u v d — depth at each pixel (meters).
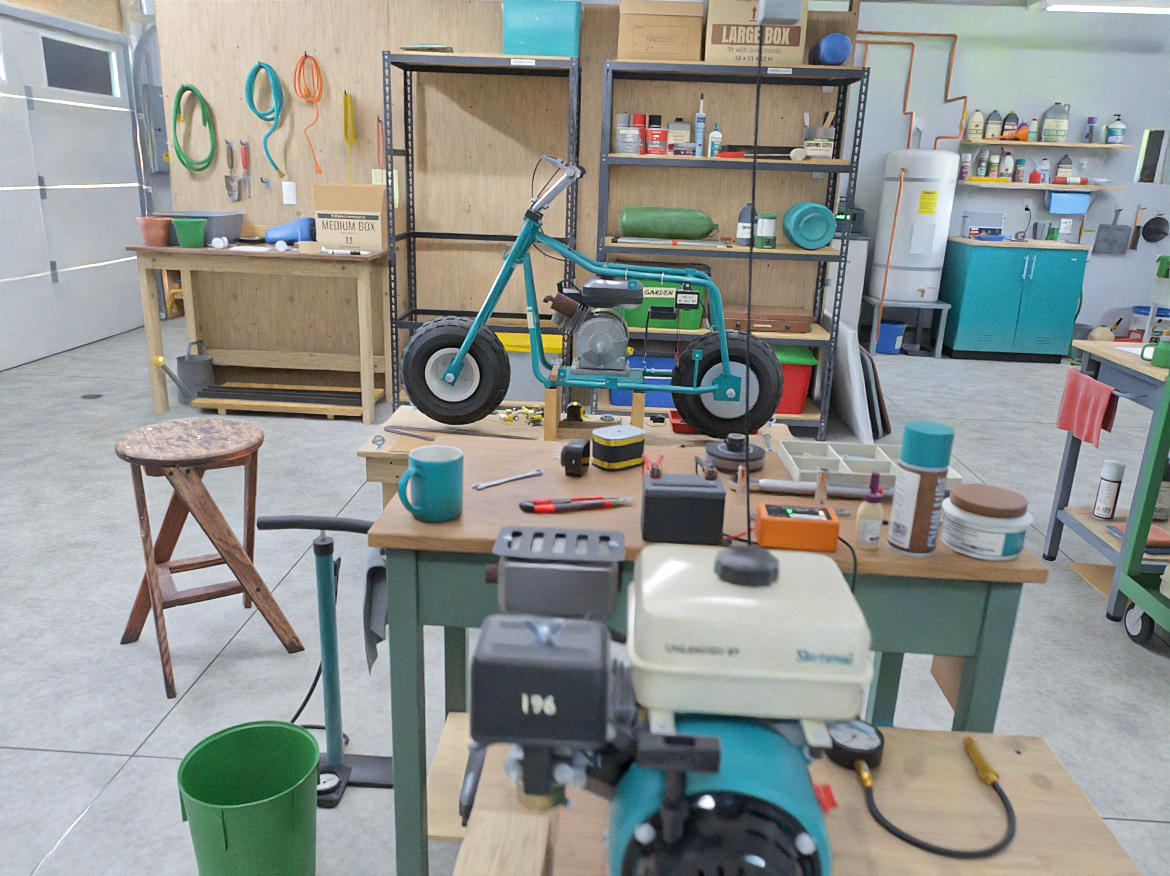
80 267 6.042
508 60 4.077
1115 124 6.636
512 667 0.704
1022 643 2.615
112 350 6.013
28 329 5.540
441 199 4.748
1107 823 1.886
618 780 0.816
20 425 4.312
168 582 2.309
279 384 5.104
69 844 1.722
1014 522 1.210
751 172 4.626
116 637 2.463
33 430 4.243
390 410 4.816
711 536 1.235
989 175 6.840
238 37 4.557
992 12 6.573
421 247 4.829
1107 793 1.980
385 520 1.284
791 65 4.034
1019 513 1.209
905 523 1.222
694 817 0.726
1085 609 2.841
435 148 4.671
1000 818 1.044
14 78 5.304
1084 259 6.488
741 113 4.543
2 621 2.523
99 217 6.226
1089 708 2.301
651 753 0.691
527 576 0.915
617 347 2.813
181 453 2.121
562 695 0.707
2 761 1.948
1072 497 3.864
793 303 4.817
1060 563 3.182
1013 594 1.240
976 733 1.203
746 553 0.825
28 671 2.287
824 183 4.624
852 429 4.715
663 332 4.428
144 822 1.786
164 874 1.659
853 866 0.962
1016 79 6.700
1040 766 1.140
